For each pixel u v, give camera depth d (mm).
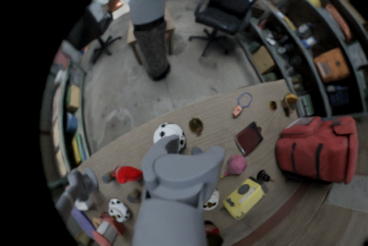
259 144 456
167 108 1047
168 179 78
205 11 662
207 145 375
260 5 868
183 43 1111
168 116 332
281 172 510
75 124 405
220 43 1199
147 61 678
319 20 374
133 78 889
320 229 147
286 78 1054
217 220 371
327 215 176
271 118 491
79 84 409
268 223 326
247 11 721
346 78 530
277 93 523
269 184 475
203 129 373
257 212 422
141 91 936
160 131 268
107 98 752
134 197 222
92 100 635
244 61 1439
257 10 994
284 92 550
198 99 1171
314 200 292
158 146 119
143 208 56
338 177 179
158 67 837
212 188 140
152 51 576
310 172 299
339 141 191
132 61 864
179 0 1031
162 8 267
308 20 512
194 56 1166
